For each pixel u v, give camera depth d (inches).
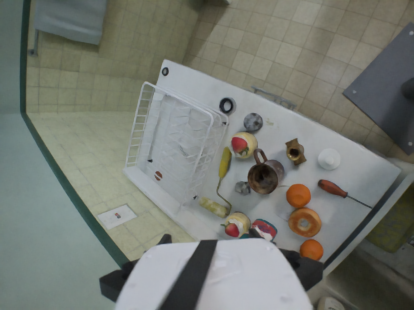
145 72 58.36
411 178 14.70
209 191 27.35
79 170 29.57
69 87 42.95
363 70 40.20
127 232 23.32
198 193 27.22
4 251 15.36
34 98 37.80
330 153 17.93
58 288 15.01
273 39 50.11
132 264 5.99
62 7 31.06
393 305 19.92
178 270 4.25
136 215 26.72
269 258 4.57
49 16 30.30
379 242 25.43
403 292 22.22
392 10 34.34
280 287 3.37
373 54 38.36
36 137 31.85
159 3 48.55
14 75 32.81
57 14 30.96
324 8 41.70
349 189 17.85
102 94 51.08
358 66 40.61
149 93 64.14
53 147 31.64
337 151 17.98
